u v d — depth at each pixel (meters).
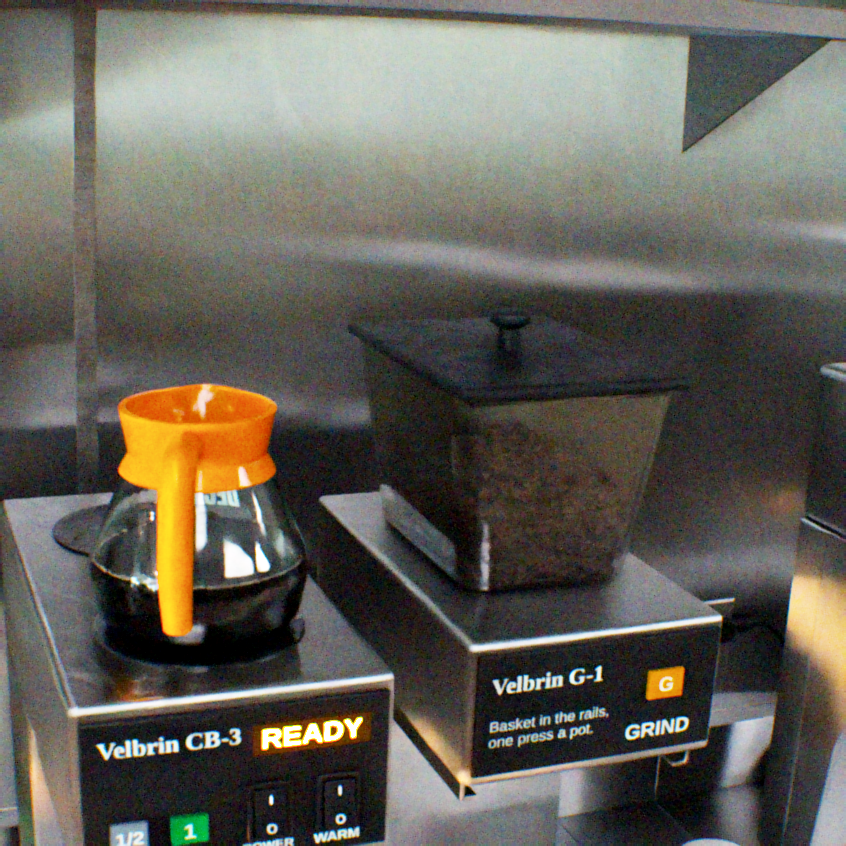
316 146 1.504
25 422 1.472
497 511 1.193
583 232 1.642
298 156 1.500
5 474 1.479
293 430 1.580
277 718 0.984
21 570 1.181
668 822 1.801
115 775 0.952
